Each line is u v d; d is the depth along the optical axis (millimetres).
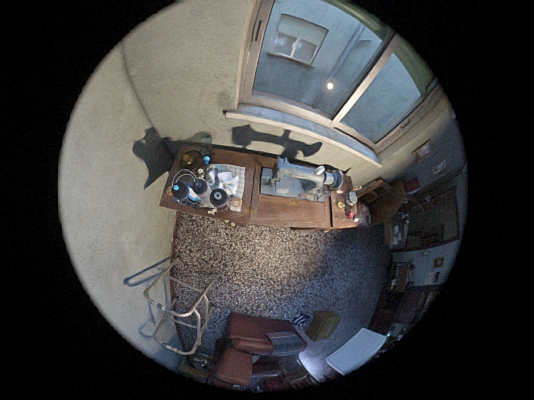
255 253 1228
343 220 721
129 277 301
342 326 844
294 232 1405
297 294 1101
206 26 110
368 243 1563
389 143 576
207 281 989
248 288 1053
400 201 780
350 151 651
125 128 315
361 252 1471
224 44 205
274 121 545
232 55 255
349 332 736
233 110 520
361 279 1277
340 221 713
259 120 546
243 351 312
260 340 465
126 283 247
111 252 226
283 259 1257
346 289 1185
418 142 332
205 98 439
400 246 1763
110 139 230
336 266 1320
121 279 220
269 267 1194
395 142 523
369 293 1162
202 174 637
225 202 414
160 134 637
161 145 720
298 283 1164
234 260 1153
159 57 162
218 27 128
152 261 622
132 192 477
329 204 764
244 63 340
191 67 272
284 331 631
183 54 200
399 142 483
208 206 603
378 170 810
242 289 1035
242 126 624
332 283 1211
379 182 881
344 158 774
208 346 495
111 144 247
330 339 703
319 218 710
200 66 278
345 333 738
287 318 933
